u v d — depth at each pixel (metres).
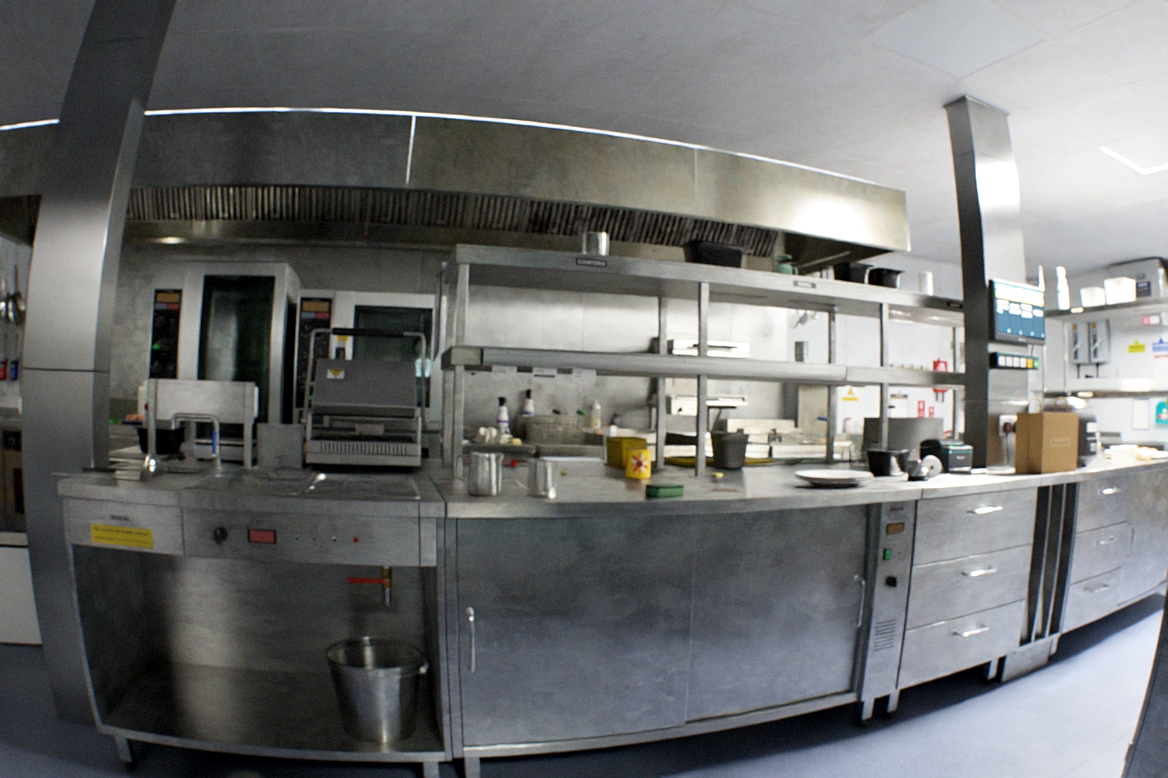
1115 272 5.526
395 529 1.732
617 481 2.399
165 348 3.503
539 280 2.653
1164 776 1.110
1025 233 5.043
